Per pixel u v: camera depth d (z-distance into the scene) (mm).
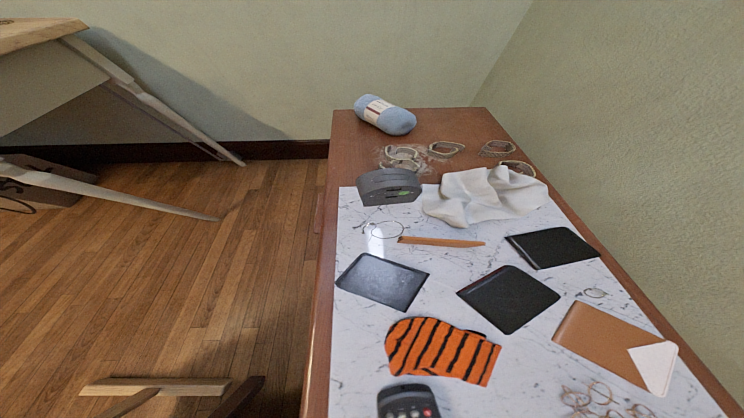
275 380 561
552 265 277
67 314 663
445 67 633
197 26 501
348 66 619
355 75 651
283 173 1078
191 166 1115
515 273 271
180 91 689
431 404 191
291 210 925
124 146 983
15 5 450
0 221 892
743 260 229
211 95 710
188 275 742
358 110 493
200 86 672
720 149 238
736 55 223
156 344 612
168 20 487
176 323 647
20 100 401
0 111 378
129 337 624
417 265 290
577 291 268
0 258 785
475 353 217
